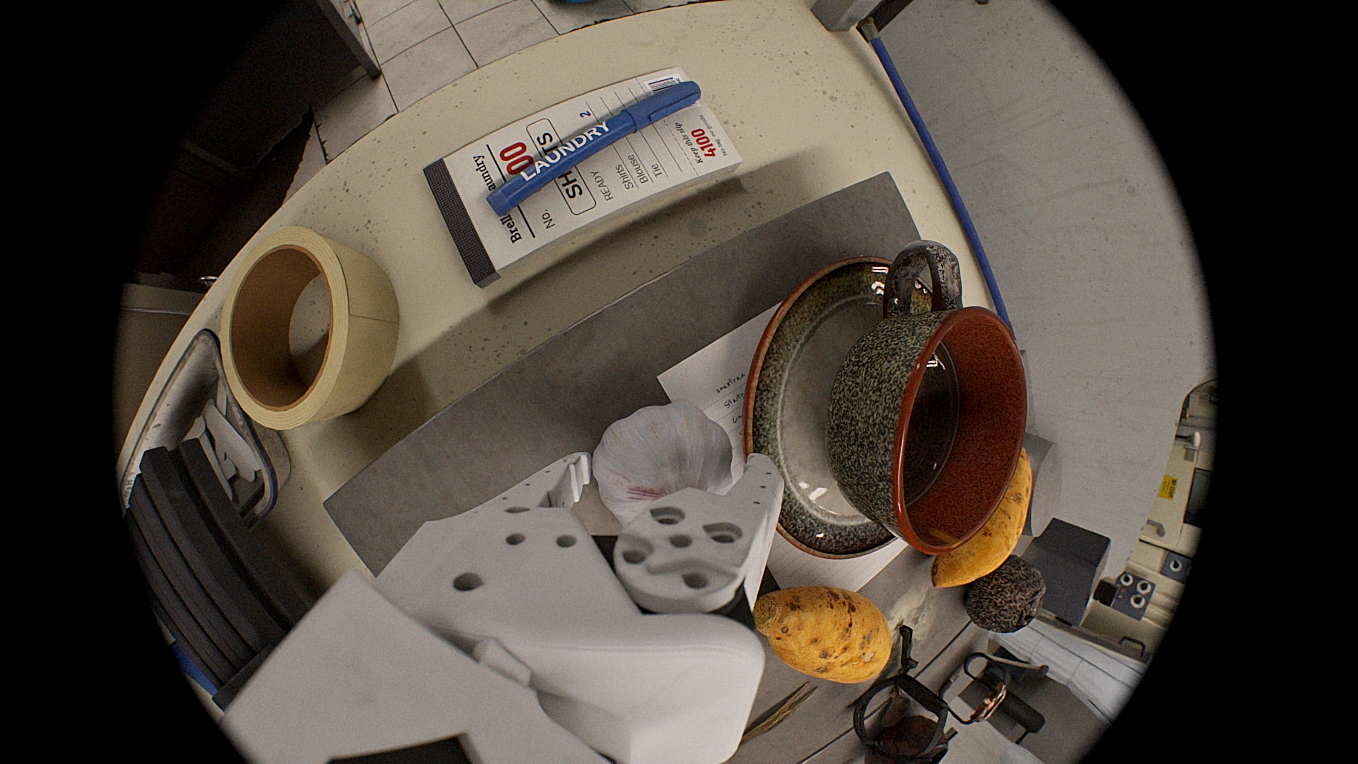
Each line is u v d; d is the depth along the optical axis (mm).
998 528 156
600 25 163
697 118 172
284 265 119
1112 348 192
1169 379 133
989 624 183
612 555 56
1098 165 129
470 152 151
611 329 141
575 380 140
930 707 156
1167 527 556
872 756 207
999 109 186
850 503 130
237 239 711
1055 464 182
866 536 162
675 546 52
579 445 143
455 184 151
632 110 151
